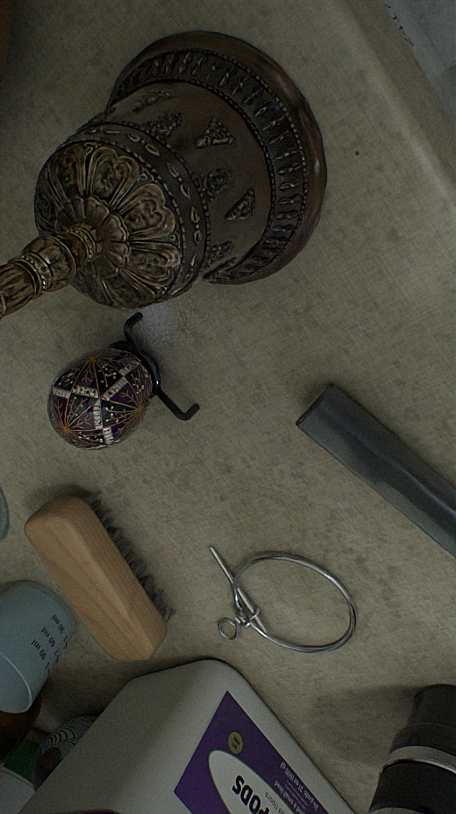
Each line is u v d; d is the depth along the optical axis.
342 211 0.310
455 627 0.394
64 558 0.444
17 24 0.330
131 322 0.371
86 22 0.316
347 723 0.469
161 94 0.275
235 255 0.297
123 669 0.543
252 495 0.408
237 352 0.367
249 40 0.292
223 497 0.418
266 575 0.434
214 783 0.435
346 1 0.277
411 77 0.298
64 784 0.454
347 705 0.461
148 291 0.269
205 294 0.358
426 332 0.321
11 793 0.596
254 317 0.353
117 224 0.253
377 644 0.424
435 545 0.374
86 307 0.392
